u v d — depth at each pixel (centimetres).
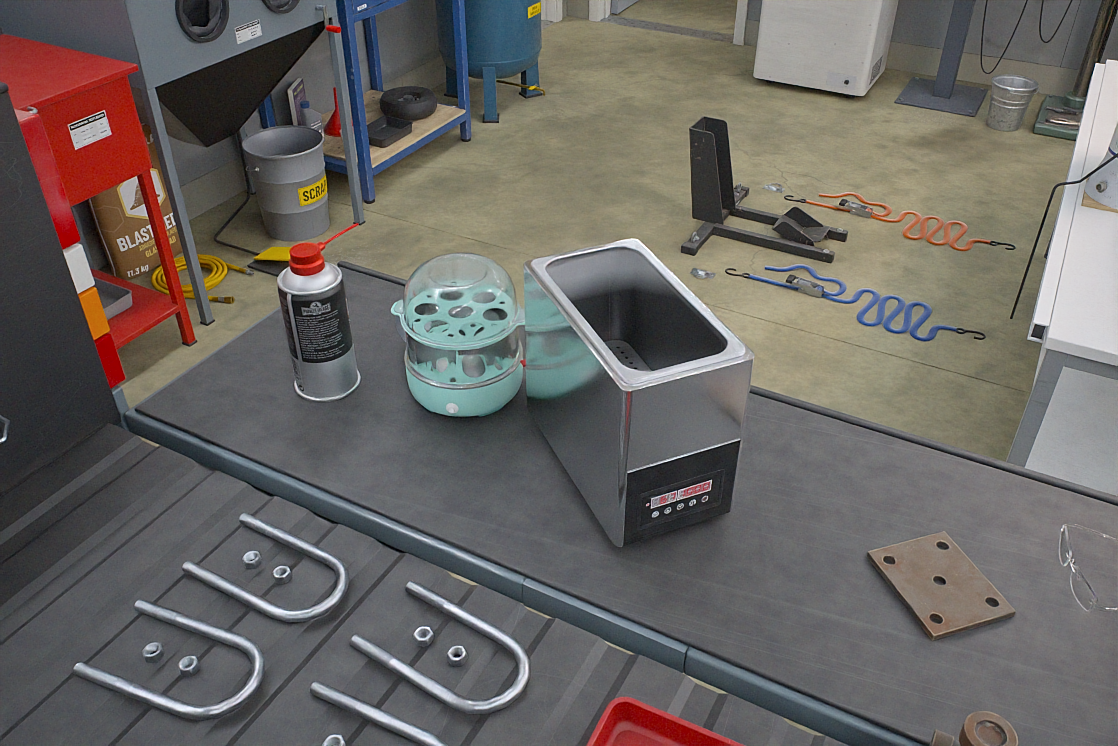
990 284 352.8
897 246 375.6
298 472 136.7
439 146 451.4
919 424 287.6
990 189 416.8
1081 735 103.6
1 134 119.5
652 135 463.0
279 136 377.6
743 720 104.9
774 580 121.0
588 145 453.1
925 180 423.8
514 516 129.8
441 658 111.3
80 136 259.7
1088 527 128.7
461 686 108.5
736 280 354.3
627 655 112.6
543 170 430.5
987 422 288.5
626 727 103.7
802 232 377.7
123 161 274.1
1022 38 501.0
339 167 400.3
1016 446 209.2
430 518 129.5
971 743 84.0
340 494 133.2
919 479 136.1
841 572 122.1
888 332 327.1
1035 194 413.1
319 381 147.6
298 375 148.6
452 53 462.5
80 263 135.5
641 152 446.8
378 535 131.8
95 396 143.8
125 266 347.7
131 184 341.0
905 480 135.9
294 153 382.5
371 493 133.3
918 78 523.9
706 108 491.4
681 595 119.0
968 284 352.7
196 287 320.1
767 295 346.0
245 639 111.7
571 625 115.2
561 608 120.2
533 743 102.6
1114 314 198.8
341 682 108.6
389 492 133.5
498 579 123.5
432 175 425.8
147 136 343.6
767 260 366.3
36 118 123.5
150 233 351.9
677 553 124.6
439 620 116.6
